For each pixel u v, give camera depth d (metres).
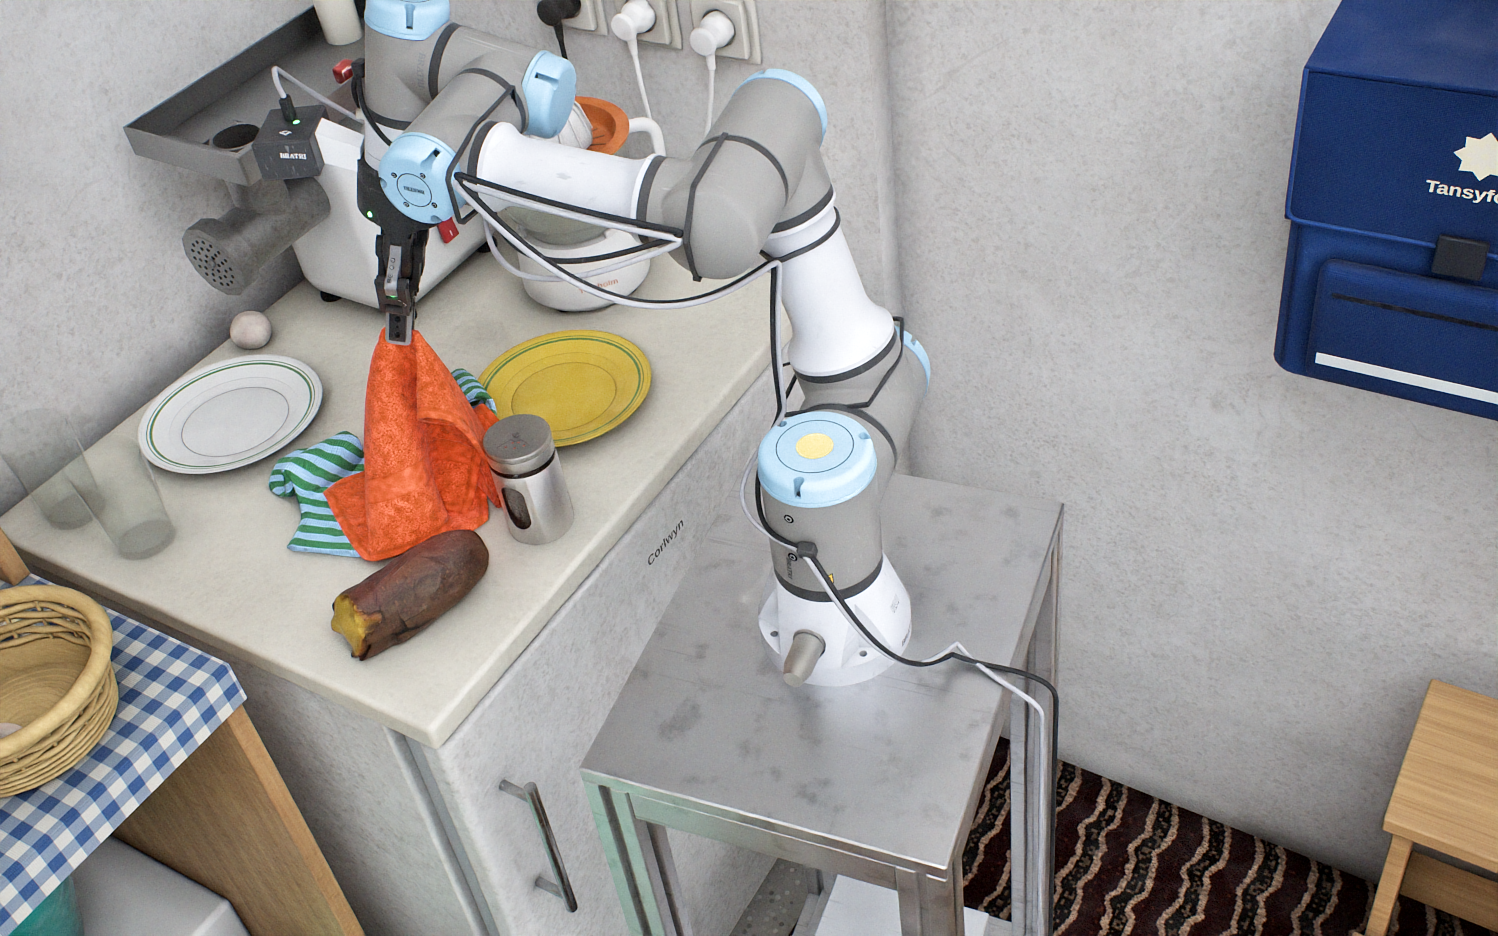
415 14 1.131
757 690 1.225
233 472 1.542
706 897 1.870
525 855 1.459
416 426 1.381
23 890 1.127
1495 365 1.235
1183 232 1.496
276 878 1.502
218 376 1.643
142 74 1.560
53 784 1.168
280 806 1.361
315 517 1.464
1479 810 1.523
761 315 1.633
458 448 1.442
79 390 1.598
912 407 1.218
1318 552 1.668
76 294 1.564
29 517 1.527
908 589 1.286
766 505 1.145
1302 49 1.319
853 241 1.679
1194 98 1.399
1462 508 1.535
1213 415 1.622
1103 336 1.631
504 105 1.110
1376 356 1.287
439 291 1.739
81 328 1.579
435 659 1.321
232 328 1.686
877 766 1.157
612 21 1.595
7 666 1.245
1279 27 1.317
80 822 1.154
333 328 1.709
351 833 1.555
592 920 1.620
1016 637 1.234
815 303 1.151
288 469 1.455
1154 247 1.525
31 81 1.461
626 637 1.511
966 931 1.716
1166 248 1.518
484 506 1.452
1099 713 2.053
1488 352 1.229
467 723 1.313
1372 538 1.617
